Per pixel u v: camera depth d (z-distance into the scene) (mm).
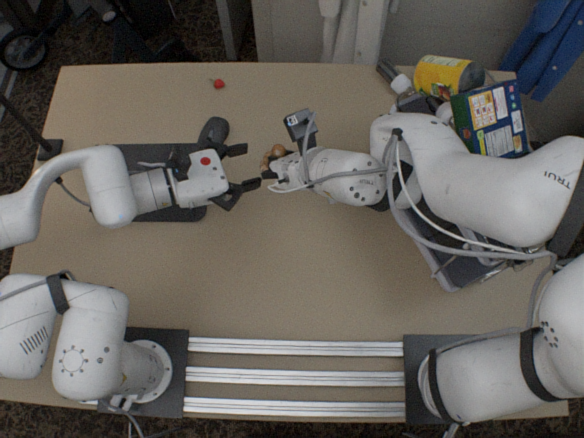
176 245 1033
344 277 1004
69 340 618
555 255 416
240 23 2080
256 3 1253
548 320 371
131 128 1144
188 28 2214
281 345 925
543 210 397
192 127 1142
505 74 1194
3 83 2120
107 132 1141
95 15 1423
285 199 1070
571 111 1637
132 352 742
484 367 500
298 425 1579
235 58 2108
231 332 964
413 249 1024
